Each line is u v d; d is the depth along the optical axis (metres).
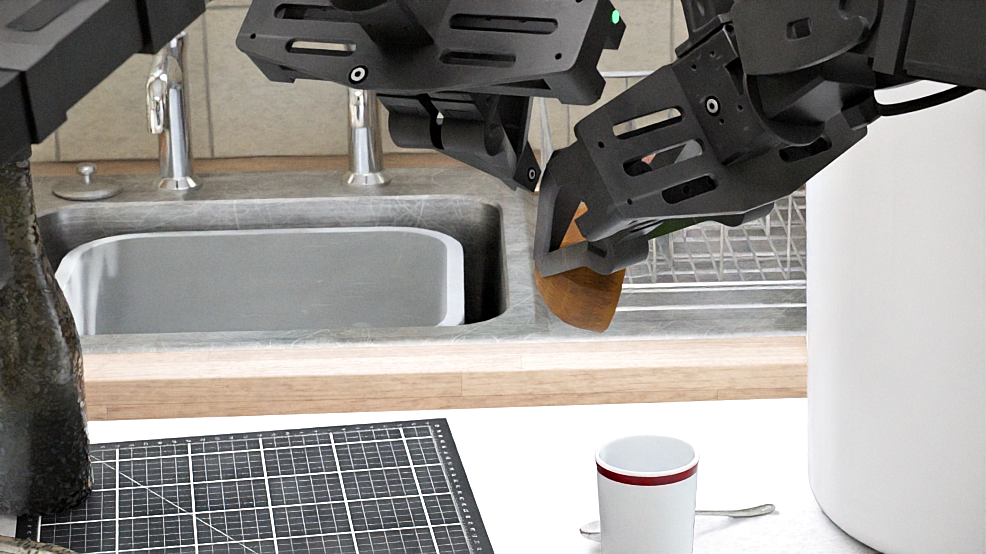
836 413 1.464
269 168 2.313
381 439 1.662
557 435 1.669
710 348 1.806
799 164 0.951
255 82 2.325
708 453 1.633
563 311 1.009
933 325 1.382
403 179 2.258
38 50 0.631
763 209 0.991
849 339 1.435
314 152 2.349
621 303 1.922
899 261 1.384
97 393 1.768
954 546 1.420
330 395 1.772
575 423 1.690
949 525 1.417
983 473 1.397
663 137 0.914
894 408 1.417
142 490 1.584
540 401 1.777
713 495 1.565
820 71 0.874
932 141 1.346
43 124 0.632
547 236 0.980
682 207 0.905
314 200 2.204
